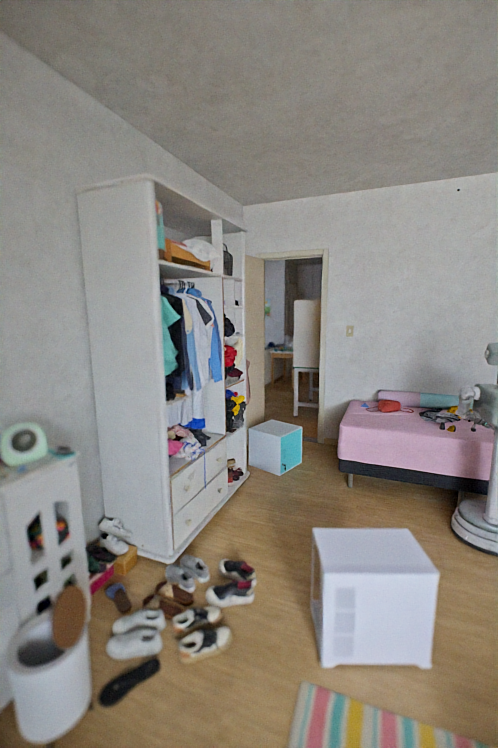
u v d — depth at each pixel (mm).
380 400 3510
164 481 1958
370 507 2684
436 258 3299
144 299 1806
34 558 1377
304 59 1664
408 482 2789
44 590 1376
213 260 2386
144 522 2067
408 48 1600
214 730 1253
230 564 1988
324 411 3952
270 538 2322
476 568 2036
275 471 3238
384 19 1441
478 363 3311
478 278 3201
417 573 1394
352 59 1666
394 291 3480
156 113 2101
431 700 1345
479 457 2552
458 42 1566
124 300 1855
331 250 3640
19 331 1635
